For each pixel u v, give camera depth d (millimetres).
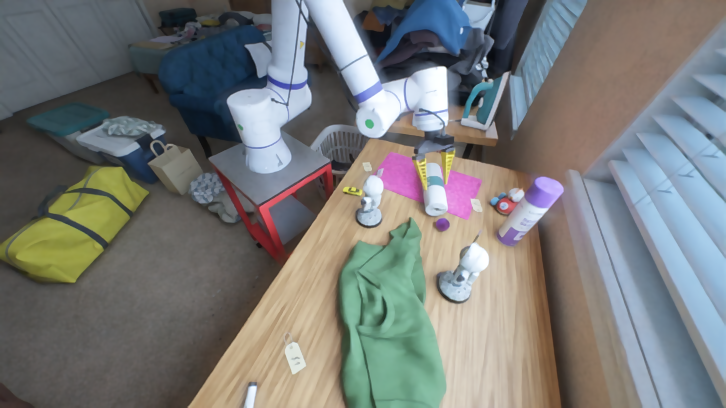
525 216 654
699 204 408
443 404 492
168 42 2999
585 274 558
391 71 1423
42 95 3156
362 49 633
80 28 3299
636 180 568
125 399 1086
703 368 382
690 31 491
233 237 1693
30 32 2933
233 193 1259
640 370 381
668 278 409
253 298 1398
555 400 495
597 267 506
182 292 1424
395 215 839
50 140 2565
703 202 409
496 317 607
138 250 1624
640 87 581
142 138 1829
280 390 509
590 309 514
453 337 577
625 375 384
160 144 2013
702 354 337
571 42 1061
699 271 373
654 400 355
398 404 449
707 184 437
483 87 1143
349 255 691
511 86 1894
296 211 1433
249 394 492
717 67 465
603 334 466
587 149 716
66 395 1097
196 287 1445
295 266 707
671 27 542
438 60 1397
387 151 1101
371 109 662
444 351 557
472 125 1266
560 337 596
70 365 1176
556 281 675
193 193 1723
